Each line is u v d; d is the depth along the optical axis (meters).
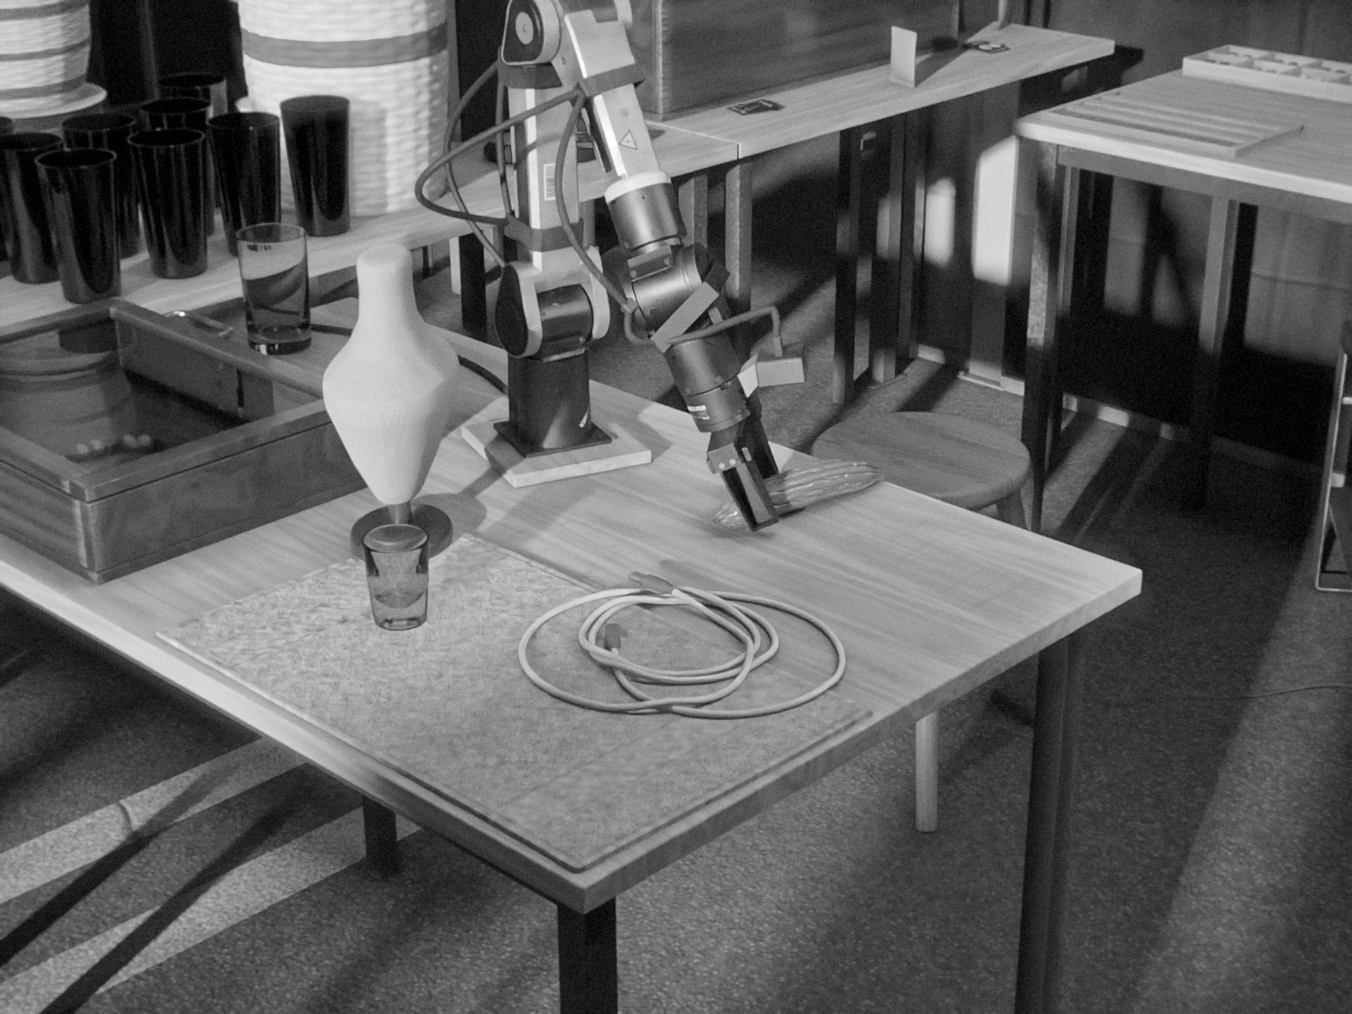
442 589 1.806
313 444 1.950
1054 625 1.760
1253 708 3.156
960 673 1.677
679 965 2.590
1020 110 4.159
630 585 1.821
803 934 2.646
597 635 1.728
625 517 1.949
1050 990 2.002
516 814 1.484
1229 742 3.067
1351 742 3.066
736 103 3.275
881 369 4.371
